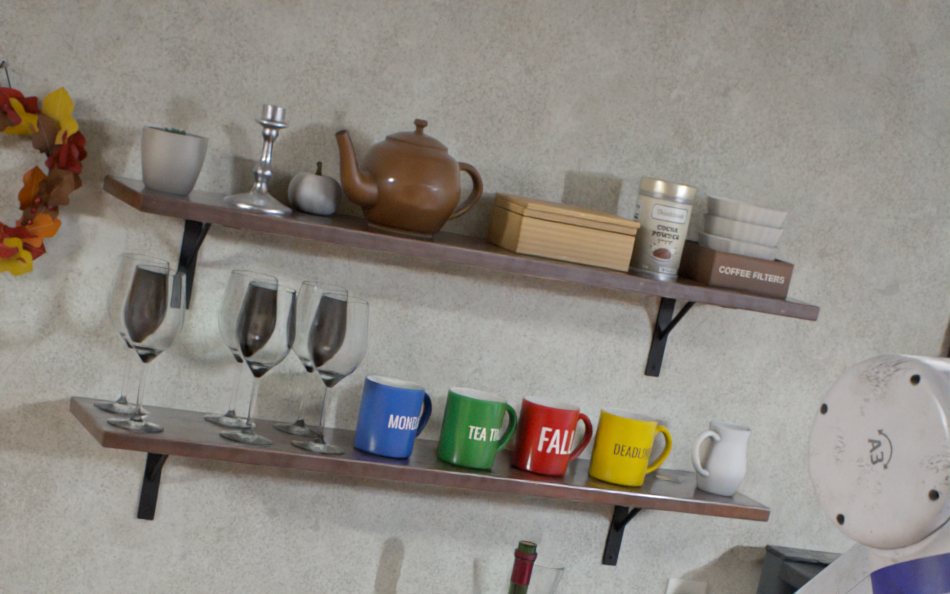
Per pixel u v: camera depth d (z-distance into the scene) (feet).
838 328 10.346
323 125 9.032
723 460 9.693
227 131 8.881
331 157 9.090
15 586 9.147
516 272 8.842
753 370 10.235
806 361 10.335
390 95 9.104
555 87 9.384
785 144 9.916
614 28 9.404
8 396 8.876
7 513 9.032
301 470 9.491
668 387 10.083
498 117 9.325
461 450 9.123
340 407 9.468
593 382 9.920
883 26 9.920
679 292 9.165
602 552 10.229
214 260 9.034
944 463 4.358
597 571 10.252
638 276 9.076
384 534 9.749
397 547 9.796
